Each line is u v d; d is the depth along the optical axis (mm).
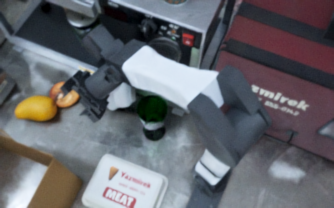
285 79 627
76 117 899
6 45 1009
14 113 906
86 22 827
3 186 817
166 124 888
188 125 886
